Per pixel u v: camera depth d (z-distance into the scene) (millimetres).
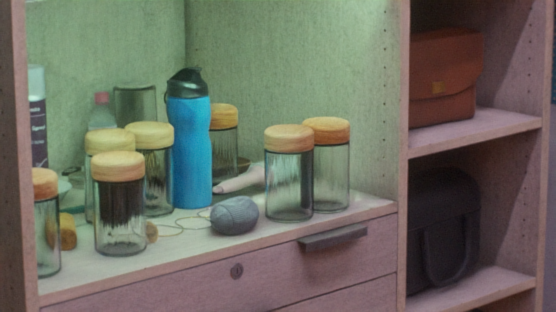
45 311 2109
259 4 2765
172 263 2256
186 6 2930
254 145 2843
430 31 2759
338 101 2648
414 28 3024
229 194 2629
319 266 2471
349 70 2614
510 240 2923
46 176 2147
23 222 2057
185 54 2958
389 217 2567
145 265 2233
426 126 2736
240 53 2829
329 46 2642
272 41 2755
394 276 2602
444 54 2714
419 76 2685
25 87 2021
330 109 2667
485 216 2963
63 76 2770
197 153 2508
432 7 2978
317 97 2687
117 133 2412
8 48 2007
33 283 2086
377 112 2579
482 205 2964
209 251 2303
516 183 2888
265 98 2796
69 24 2759
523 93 2838
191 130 2500
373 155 2603
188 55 2951
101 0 2799
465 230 2834
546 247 3468
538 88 2808
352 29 2591
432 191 2778
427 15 2991
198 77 2498
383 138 2578
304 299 2472
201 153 2512
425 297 2780
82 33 2782
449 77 2733
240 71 2838
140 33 2874
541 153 2829
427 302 2753
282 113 2767
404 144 2560
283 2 2714
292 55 2720
